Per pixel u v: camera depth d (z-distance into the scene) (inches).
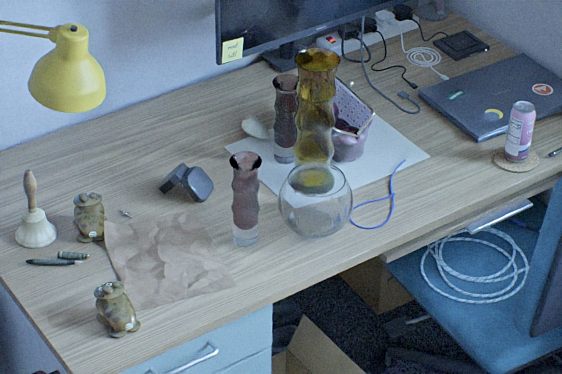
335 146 103.78
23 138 107.43
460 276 109.97
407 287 111.25
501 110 110.26
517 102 103.17
